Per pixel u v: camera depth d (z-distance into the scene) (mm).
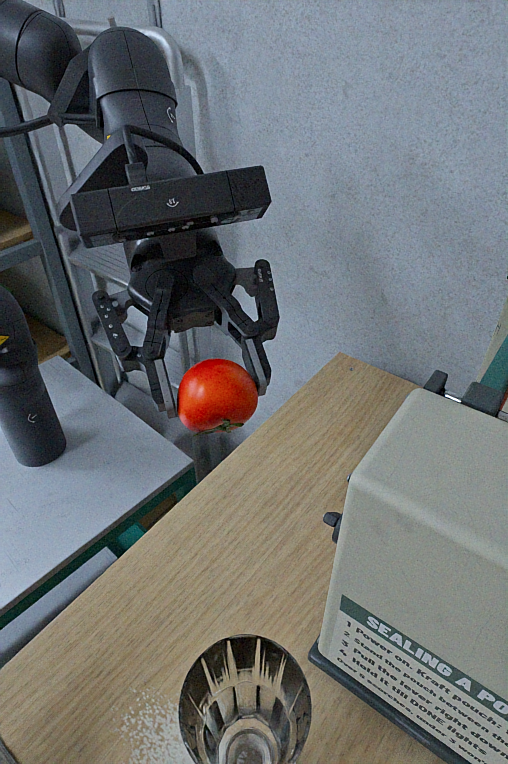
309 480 623
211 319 372
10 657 1007
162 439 941
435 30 533
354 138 651
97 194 299
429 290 699
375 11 559
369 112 622
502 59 510
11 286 1638
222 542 558
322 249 777
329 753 410
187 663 463
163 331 348
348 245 743
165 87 434
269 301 367
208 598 510
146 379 1383
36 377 807
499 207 586
